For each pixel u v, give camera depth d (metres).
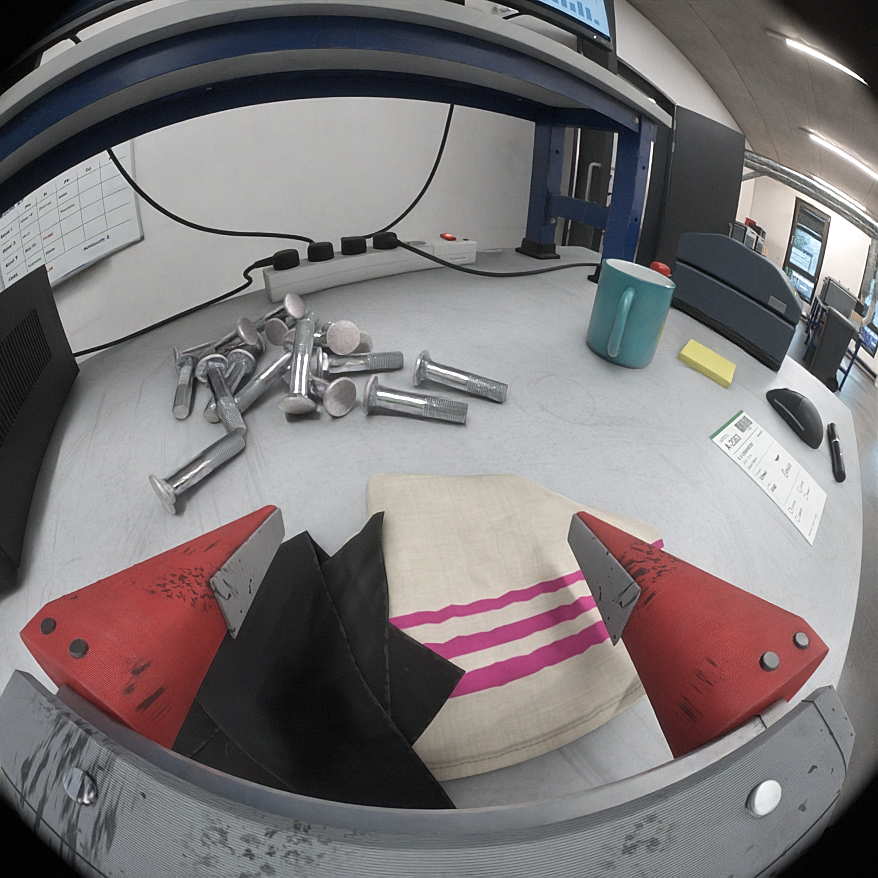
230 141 1.083
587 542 0.091
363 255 0.477
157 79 0.133
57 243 0.797
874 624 0.472
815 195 2.107
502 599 0.143
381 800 0.087
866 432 1.715
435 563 0.147
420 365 0.281
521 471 0.230
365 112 1.314
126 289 1.210
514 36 0.177
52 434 0.243
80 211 0.800
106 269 1.079
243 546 0.078
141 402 0.282
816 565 0.148
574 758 0.102
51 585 0.130
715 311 0.446
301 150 1.307
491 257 0.634
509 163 1.919
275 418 0.265
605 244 0.521
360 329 0.378
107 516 0.182
